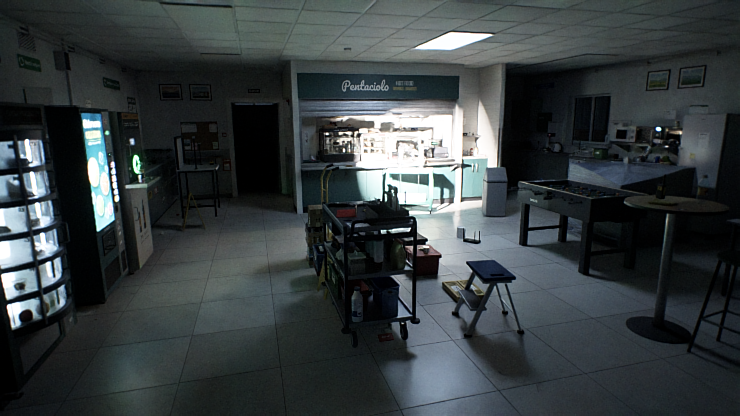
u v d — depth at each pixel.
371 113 7.966
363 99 7.907
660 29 5.076
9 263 2.615
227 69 8.726
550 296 4.162
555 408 2.565
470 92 8.931
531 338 3.377
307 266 5.068
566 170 8.906
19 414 2.555
